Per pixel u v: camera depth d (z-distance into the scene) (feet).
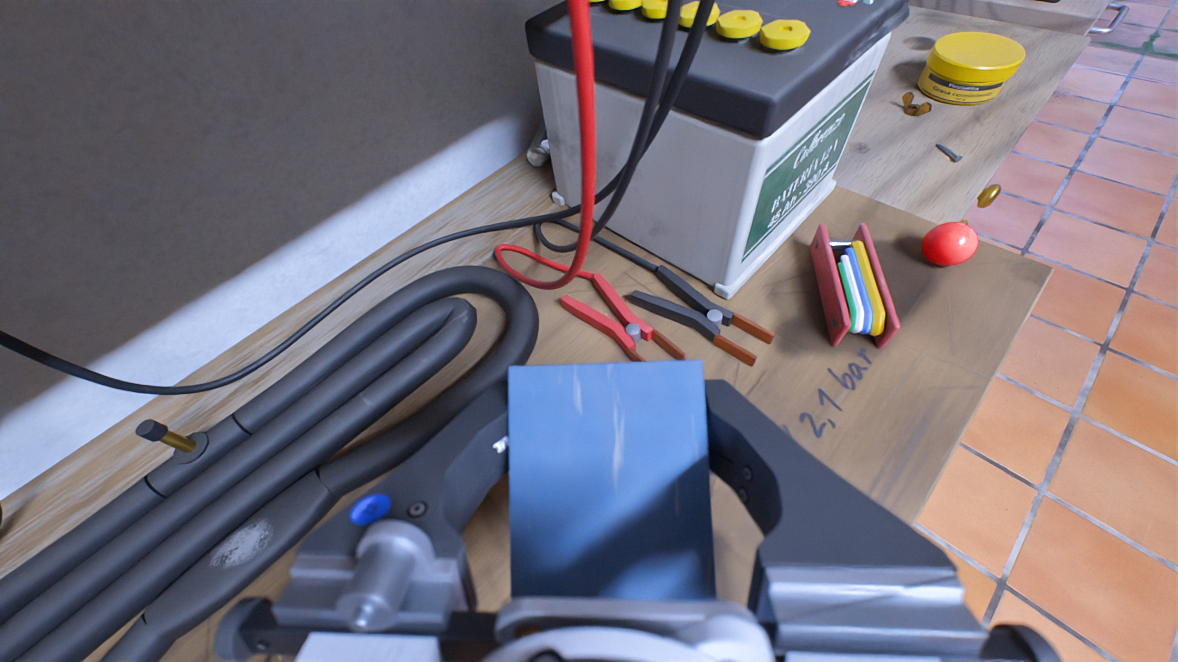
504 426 0.527
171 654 0.872
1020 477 3.483
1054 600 3.025
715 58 0.877
